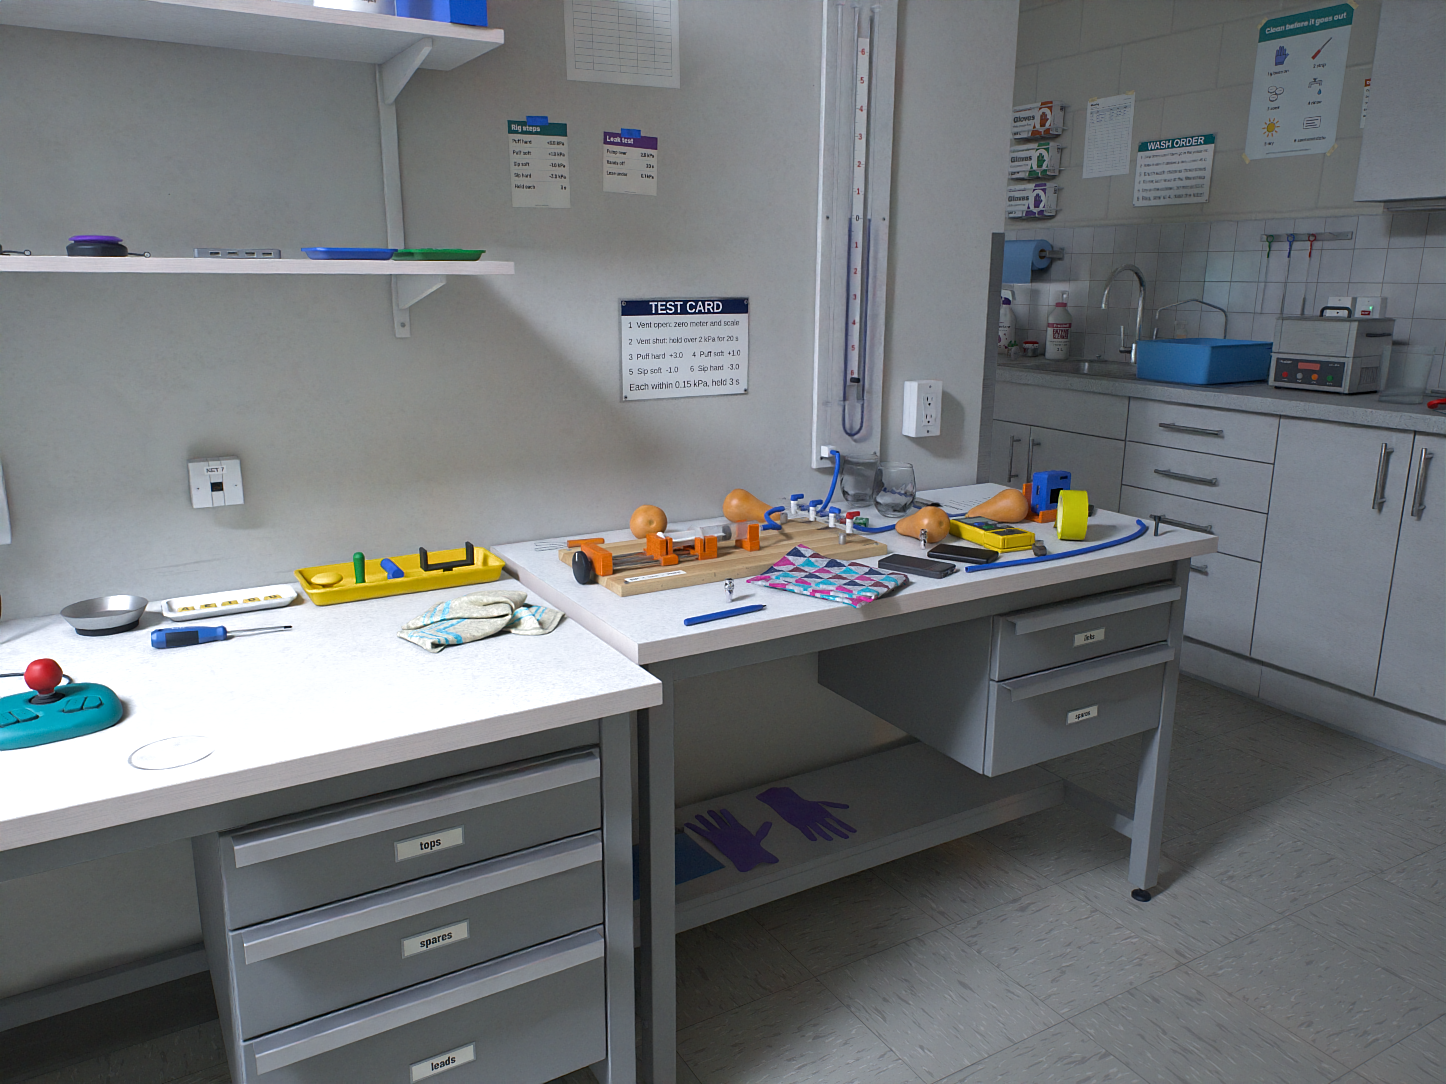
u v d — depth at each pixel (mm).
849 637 1663
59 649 1463
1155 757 2119
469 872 1296
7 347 1516
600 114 1873
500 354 1870
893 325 2289
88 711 1206
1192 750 2889
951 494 2365
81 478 1592
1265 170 3554
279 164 1638
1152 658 2004
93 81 1504
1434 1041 1817
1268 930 2110
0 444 1534
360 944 1255
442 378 1828
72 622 1501
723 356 2090
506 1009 1373
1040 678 1875
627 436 2025
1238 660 3259
